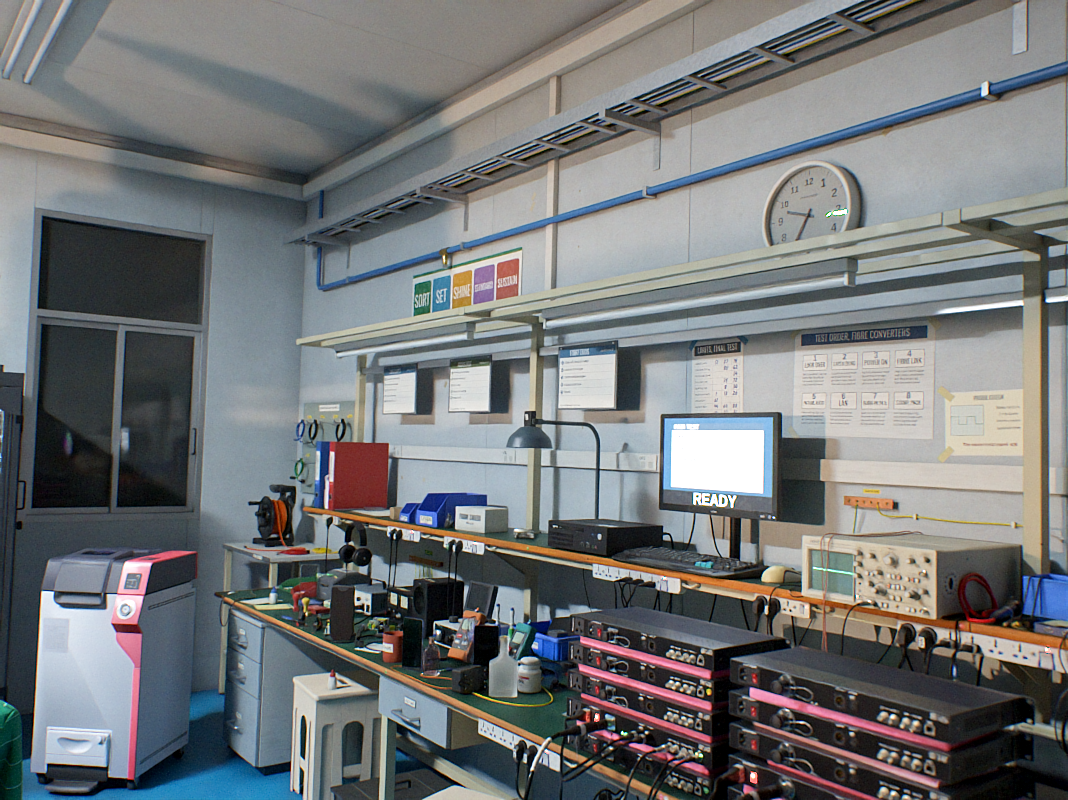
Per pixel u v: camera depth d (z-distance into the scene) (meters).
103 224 4.940
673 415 2.786
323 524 5.175
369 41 3.713
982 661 2.114
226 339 5.304
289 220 5.544
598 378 3.164
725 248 2.879
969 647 1.802
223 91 4.294
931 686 1.633
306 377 5.478
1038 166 2.129
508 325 3.615
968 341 2.238
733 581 2.313
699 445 2.697
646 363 3.138
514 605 3.677
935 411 2.296
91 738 3.669
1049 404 2.081
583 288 2.737
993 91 2.179
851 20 2.366
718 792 1.879
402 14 3.472
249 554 4.790
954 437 2.252
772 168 2.747
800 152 2.668
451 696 2.592
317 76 4.085
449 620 3.225
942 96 2.327
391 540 3.721
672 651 1.952
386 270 4.631
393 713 2.839
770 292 2.338
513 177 3.840
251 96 4.346
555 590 3.472
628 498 3.175
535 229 3.695
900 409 2.371
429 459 4.241
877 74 2.479
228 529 5.282
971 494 2.213
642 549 2.708
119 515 4.948
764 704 1.734
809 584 2.077
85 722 3.694
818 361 2.579
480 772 3.806
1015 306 2.052
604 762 2.084
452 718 2.677
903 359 2.372
